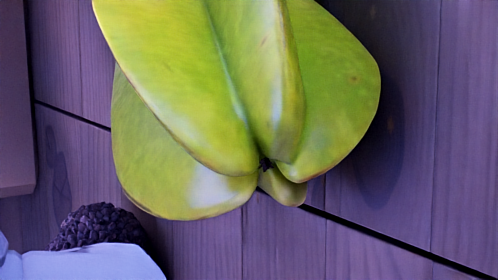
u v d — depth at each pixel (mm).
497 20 207
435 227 231
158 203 235
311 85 225
